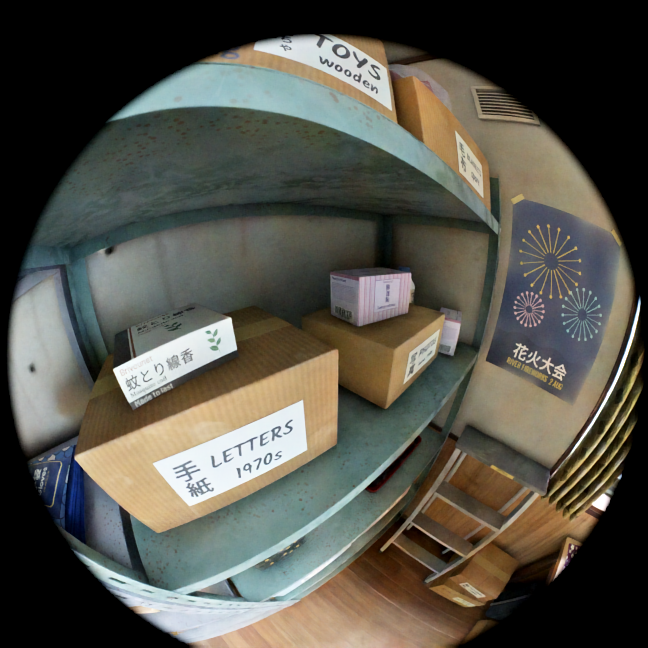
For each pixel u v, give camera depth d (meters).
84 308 0.234
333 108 0.065
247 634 0.446
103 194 0.094
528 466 0.476
